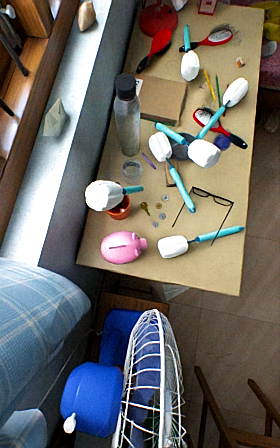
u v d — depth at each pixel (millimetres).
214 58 708
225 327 1220
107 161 636
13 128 370
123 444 861
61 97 452
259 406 1136
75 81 460
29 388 136
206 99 675
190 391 1156
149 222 595
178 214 581
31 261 381
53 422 724
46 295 148
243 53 710
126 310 754
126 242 480
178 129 654
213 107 669
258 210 1361
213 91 675
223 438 770
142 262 572
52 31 417
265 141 1461
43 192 408
